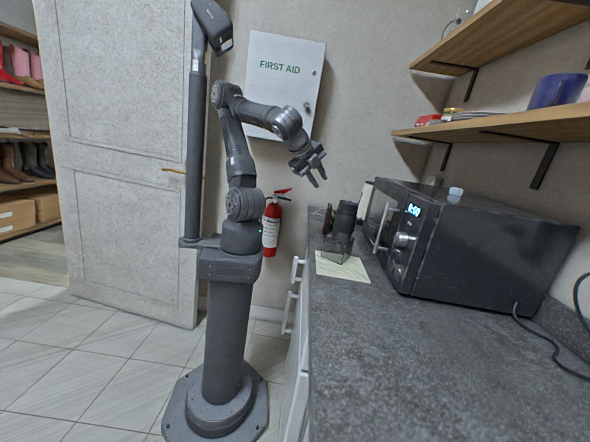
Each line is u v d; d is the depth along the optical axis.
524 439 0.346
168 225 1.355
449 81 1.240
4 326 1.366
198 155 0.771
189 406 1.008
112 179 1.347
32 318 1.441
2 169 2.179
